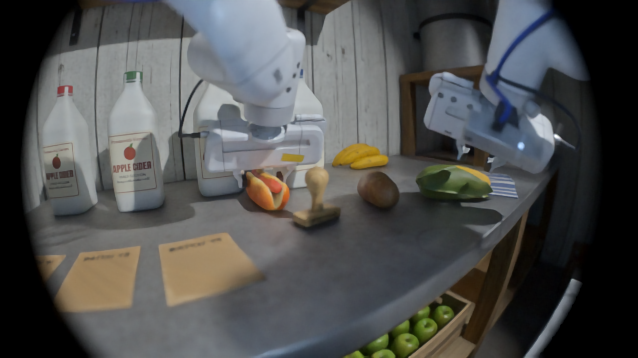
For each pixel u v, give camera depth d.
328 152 0.837
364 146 0.759
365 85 0.878
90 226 0.283
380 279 0.201
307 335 0.141
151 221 0.329
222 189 0.468
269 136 0.374
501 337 0.714
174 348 0.115
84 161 0.347
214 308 0.163
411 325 0.657
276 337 0.138
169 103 0.572
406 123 0.956
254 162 0.398
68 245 0.213
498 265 0.533
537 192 0.451
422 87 1.039
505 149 0.194
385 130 0.957
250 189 0.409
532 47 0.155
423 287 0.190
